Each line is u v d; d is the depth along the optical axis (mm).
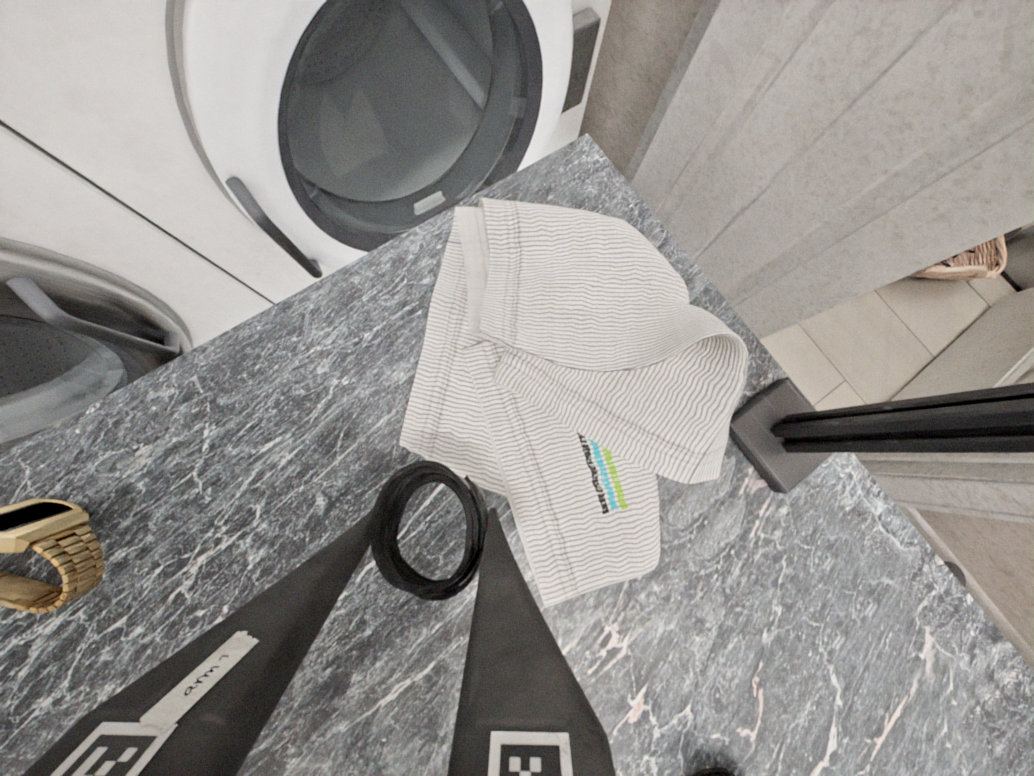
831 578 230
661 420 218
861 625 225
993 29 268
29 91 269
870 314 1080
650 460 220
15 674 193
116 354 484
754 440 233
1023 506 630
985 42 274
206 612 204
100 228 370
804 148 411
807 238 465
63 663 195
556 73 485
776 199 466
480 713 83
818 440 209
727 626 220
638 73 681
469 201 270
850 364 1042
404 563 165
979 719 218
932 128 320
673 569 225
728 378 205
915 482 777
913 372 1050
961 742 215
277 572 211
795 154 420
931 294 1108
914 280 1115
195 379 230
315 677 201
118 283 436
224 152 343
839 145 381
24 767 185
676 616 219
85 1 250
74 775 71
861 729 213
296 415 230
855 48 332
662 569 224
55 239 356
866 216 395
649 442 220
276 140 360
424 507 223
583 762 75
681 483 236
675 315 236
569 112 632
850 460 247
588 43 495
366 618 209
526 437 230
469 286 248
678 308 240
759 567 228
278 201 409
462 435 231
